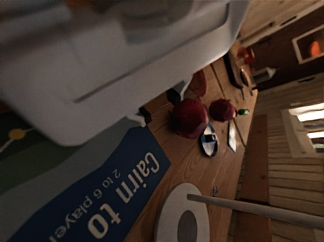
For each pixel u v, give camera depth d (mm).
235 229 789
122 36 75
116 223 165
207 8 95
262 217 789
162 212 257
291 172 1004
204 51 129
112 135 189
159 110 347
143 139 225
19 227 115
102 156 173
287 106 2000
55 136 91
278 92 2753
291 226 724
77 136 102
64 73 70
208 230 340
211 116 538
